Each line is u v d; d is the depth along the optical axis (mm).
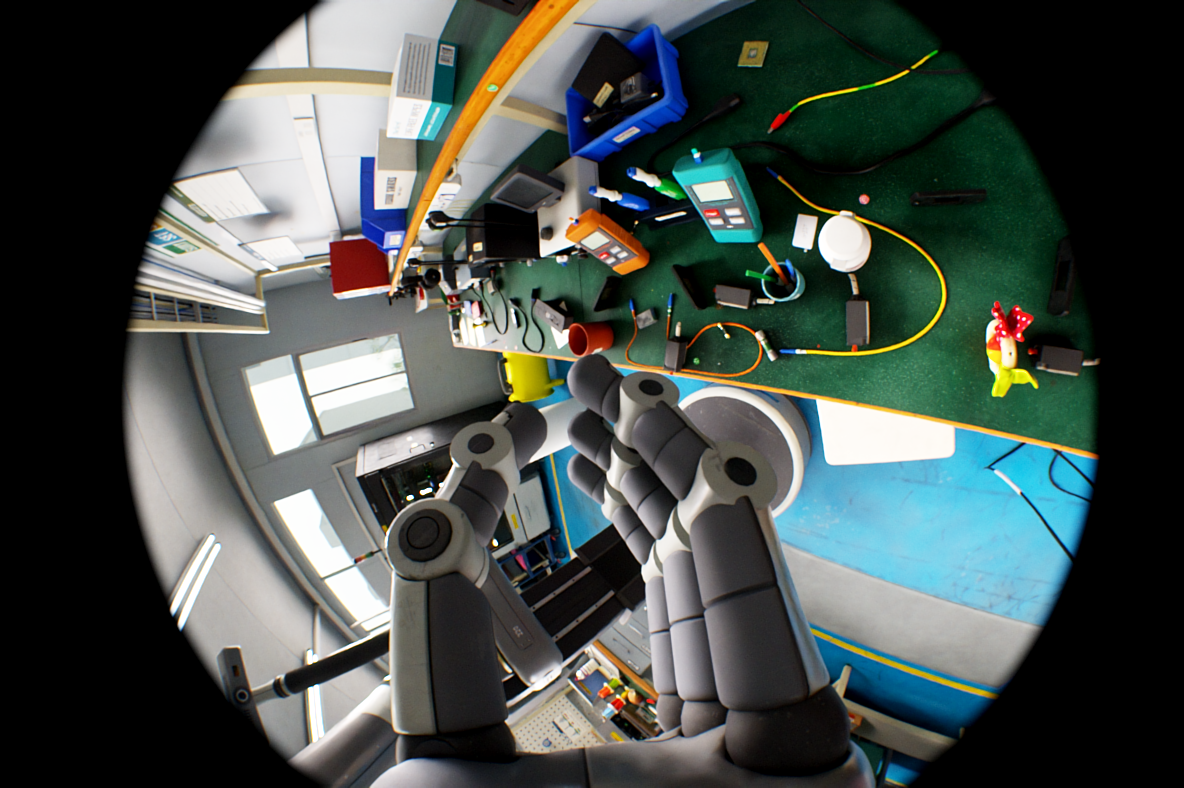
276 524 1543
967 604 522
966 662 463
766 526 60
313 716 741
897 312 277
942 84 113
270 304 1392
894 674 742
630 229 563
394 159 393
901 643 735
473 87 199
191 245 399
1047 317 120
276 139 306
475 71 189
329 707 990
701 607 68
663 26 317
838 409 565
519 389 1962
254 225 578
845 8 132
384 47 239
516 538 2726
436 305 2361
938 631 603
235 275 852
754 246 400
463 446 102
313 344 1730
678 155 430
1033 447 370
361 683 1644
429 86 214
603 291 621
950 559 603
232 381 1232
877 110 193
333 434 1989
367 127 446
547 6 106
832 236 253
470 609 61
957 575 574
